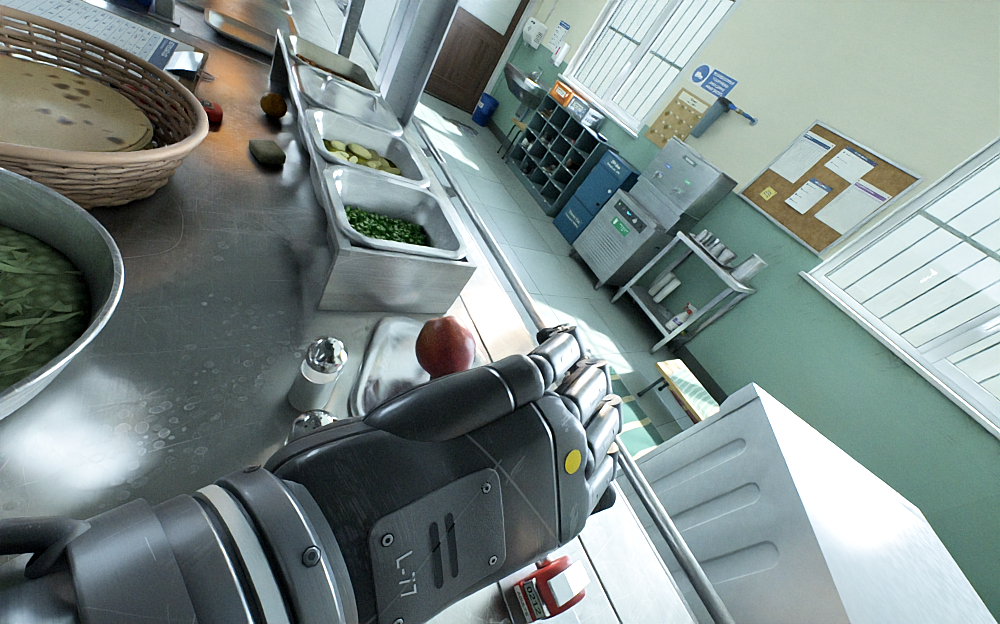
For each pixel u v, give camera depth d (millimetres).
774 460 887
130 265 360
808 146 2524
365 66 1200
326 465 97
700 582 563
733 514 882
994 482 1901
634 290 3090
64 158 305
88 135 370
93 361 293
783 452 886
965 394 2030
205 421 304
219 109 585
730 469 977
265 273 436
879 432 2219
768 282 2673
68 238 275
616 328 2927
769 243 2679
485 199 3370
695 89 3124
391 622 95
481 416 119
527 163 4288
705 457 1085
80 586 61
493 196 3525
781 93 2666
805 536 721
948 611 769
